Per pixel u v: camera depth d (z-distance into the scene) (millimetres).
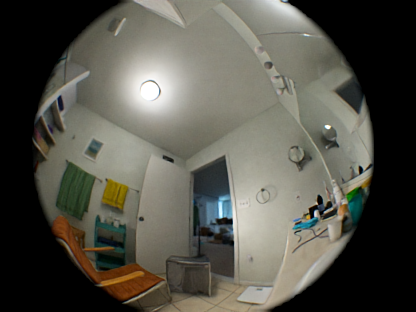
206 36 616
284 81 604
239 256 740
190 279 487
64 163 526
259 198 987
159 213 1292
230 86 1139
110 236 704
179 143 2065
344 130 164
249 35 459
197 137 1935
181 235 1331
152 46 644
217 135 1897
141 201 1182
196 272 554
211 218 5863
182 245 1228
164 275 654
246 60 821
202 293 343
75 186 583
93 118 1137
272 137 1160
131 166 1521
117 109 1265
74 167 645
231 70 957
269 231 707
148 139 1933
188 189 1943
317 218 253
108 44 384
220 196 6494
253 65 859
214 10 318
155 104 1322
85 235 394
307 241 144
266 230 736
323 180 492
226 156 1639
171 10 124
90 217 619
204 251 1899
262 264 507
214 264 1135
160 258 861
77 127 828
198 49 752
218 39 642
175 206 1557
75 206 467
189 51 767
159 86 1103
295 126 929
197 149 2238
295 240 212
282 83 716
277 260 434
